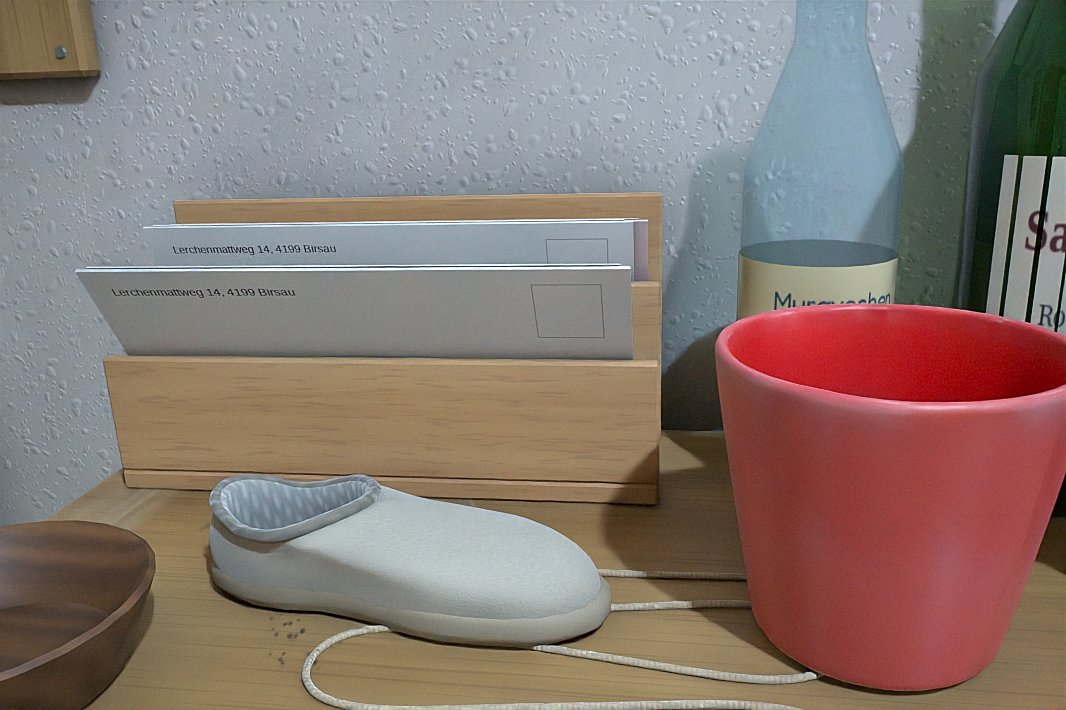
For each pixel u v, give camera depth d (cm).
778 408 24.2
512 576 29.0
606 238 39.5
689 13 42.6
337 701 26.8
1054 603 30.9
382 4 44.7
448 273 35.1
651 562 34.4
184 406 40.6
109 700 27.6
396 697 27.3
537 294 35.4
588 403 37.9
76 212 50.7
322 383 39.3
